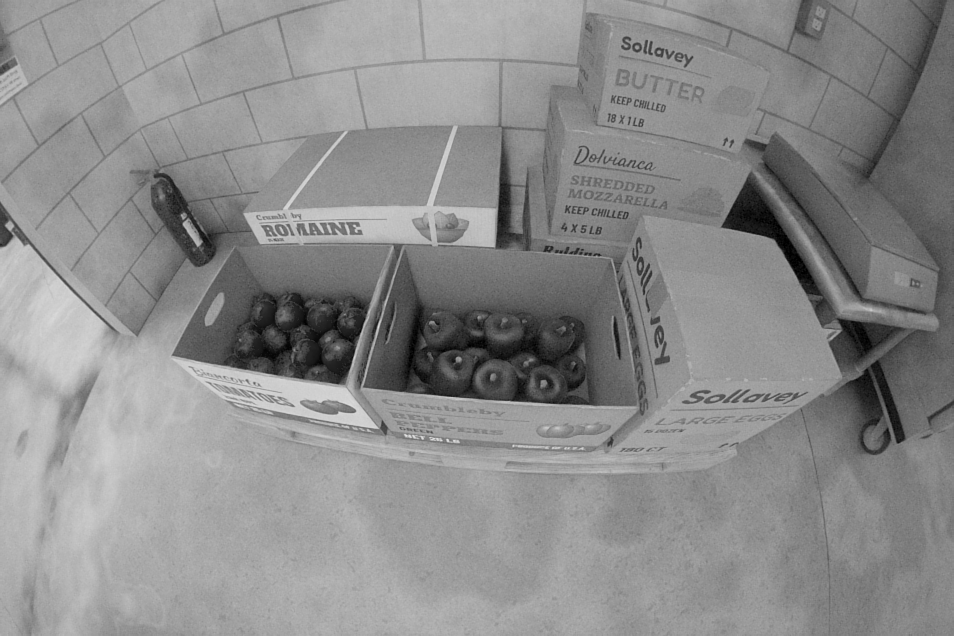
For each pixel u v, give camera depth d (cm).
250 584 57.0
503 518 68.9
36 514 51.2
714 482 68.7
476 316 73.6
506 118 88.4
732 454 59.6
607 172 58.7
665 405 41.4
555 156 64.9
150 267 105.4
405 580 60.8
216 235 133.6
